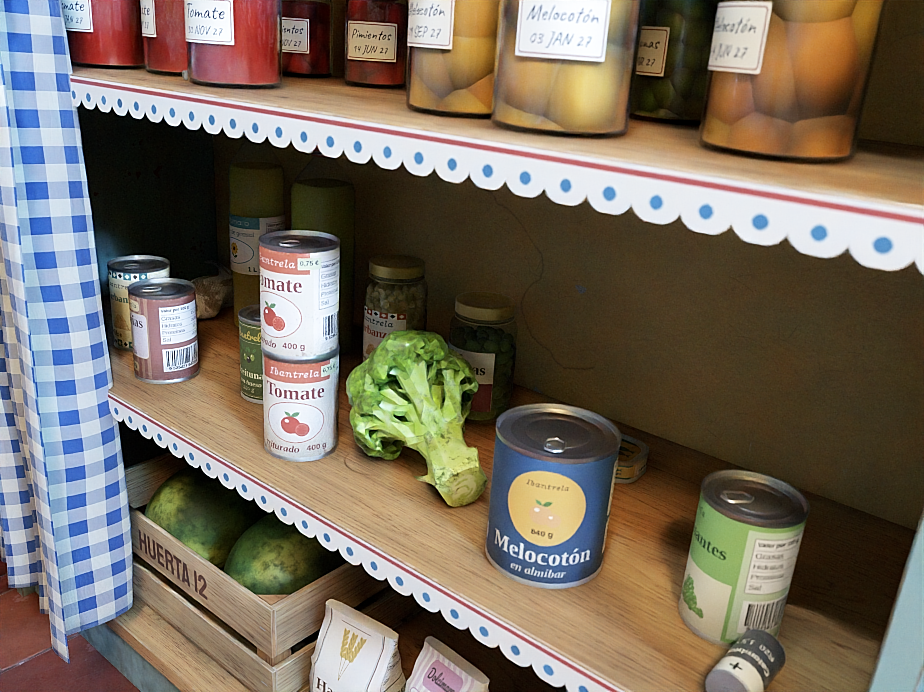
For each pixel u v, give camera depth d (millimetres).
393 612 1105
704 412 905
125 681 1161
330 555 1037
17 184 822
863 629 640
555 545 648
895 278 750
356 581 1023
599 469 635
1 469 1007
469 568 681
